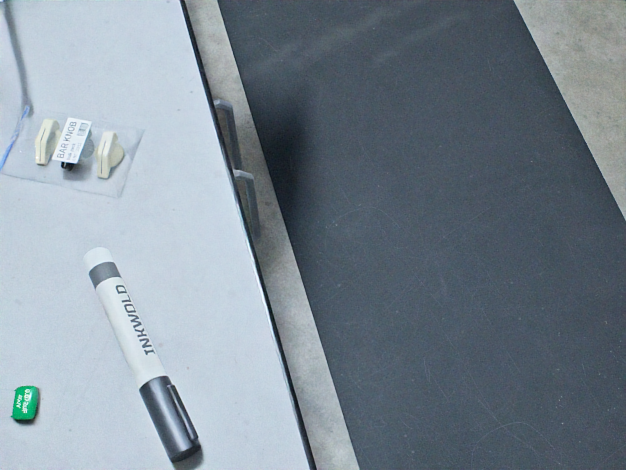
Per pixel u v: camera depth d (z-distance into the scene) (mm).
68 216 506
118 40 566
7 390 458
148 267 492
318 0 1715
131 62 558
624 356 1379
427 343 1387
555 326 1402
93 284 474
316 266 1448
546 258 1458
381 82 1623
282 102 1601
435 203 1505
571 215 1496
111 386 460
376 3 1712
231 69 1640
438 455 1306
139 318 465
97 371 463
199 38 1674
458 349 1383
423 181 1525
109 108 542
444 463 1300
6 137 531
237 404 456
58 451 444
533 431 1323
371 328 1398
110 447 445
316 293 1426
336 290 1429
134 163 523
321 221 1487
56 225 504
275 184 1521
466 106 1599
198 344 471
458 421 1329
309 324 1405
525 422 1329
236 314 479
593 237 1476
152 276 489
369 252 1461
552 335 1395
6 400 456
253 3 1710
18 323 476
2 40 566
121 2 581
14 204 510
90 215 507
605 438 1319
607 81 1632
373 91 1614
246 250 497
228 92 1616
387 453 1306
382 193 1514
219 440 447
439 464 1299
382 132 1572
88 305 481
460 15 1699
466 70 1637
